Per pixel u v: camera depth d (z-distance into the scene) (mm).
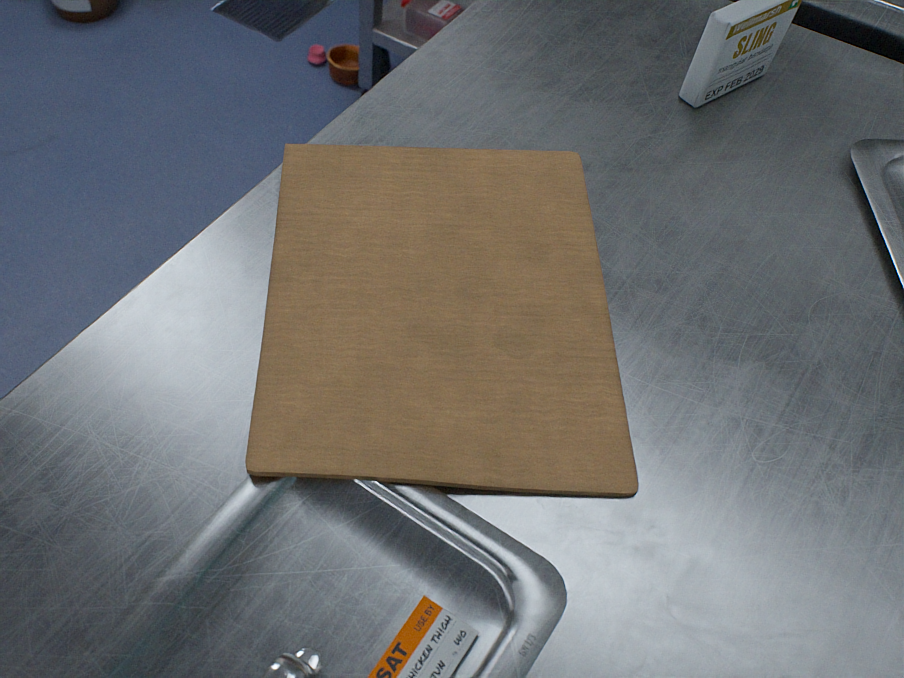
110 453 451
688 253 539
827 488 443
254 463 433
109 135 1939
